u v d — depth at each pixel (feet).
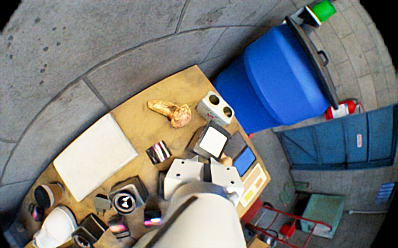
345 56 1.256
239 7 0.679
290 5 0.776
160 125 1.227
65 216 0.618
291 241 4.377
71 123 0.726
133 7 0.337
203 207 0.296
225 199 0.350
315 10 0.730
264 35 1.194
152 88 1.253
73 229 0.637
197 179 0.517
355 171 2.051
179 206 0.316
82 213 0.802
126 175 1.047
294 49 0.846
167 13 0.489
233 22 0.911
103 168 0.922
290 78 1.009
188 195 0.359
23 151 0.336
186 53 1.097
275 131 5.654
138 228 0.978
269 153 5.517
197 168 0.607
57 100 0.446
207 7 0.573
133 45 0.587
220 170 0.609
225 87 2.047
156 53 0.816
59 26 0.165
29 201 0.480
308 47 0.664
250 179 1.478
